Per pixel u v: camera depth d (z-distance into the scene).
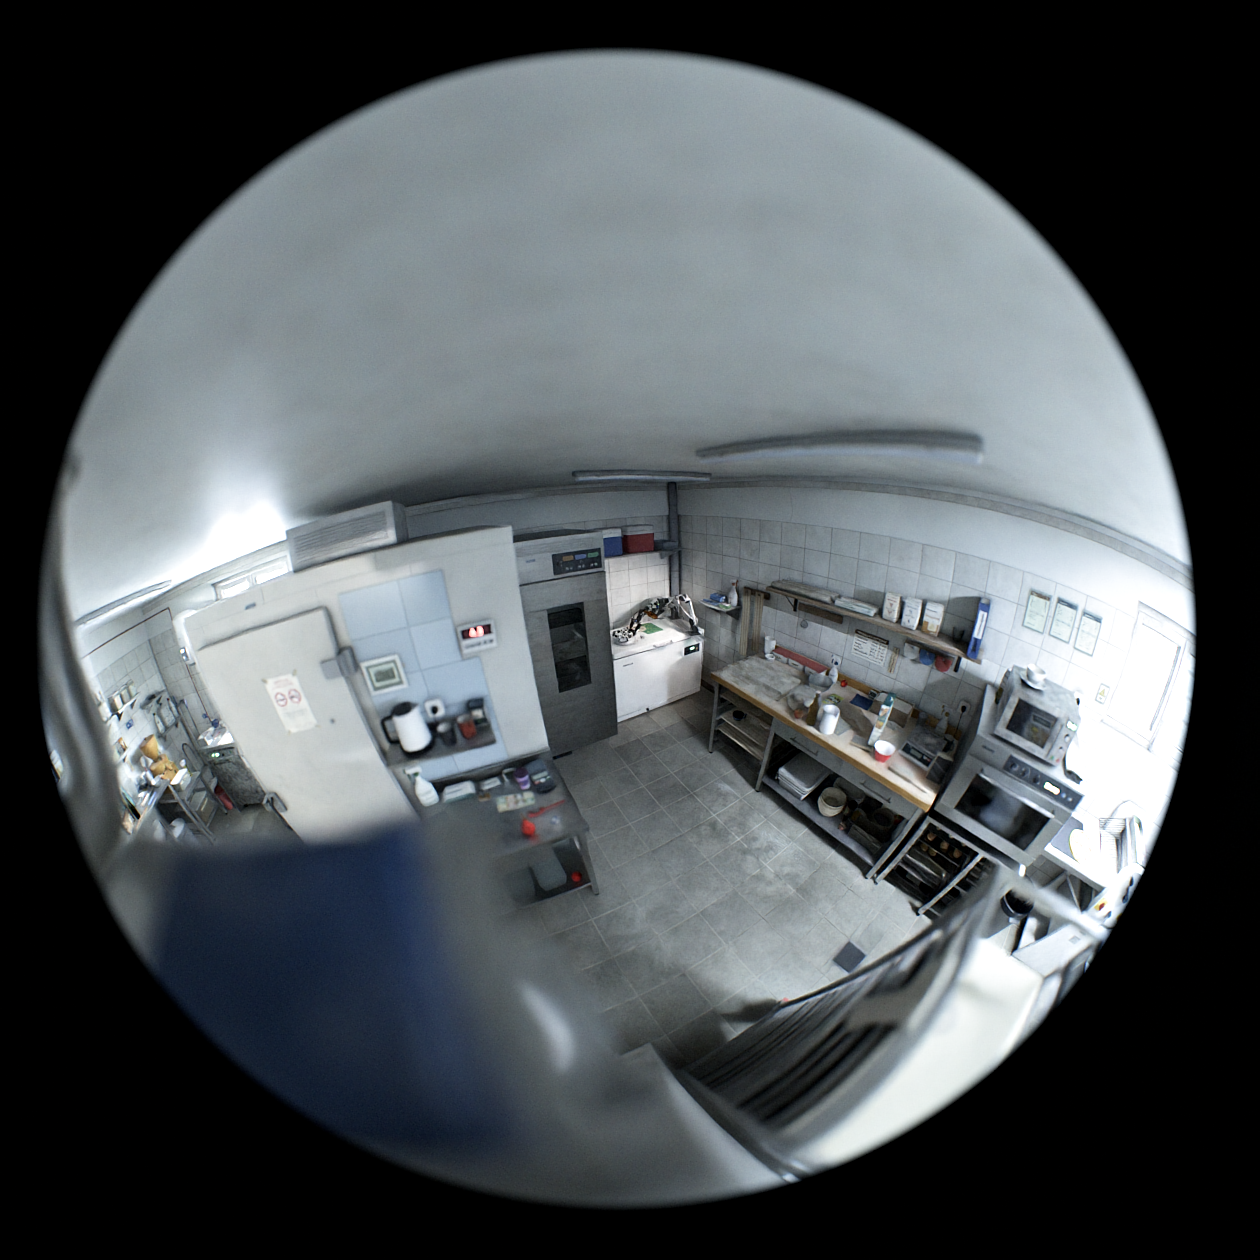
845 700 2.051
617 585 3.797
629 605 3.952
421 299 0.180
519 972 0.085
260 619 0.921
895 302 0.142
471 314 0.238
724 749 2.998
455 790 1.526
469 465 1.262
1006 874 0.176
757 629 3.018
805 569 2.439
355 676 1.235
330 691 1.123
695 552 3.688
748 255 0.153
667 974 1.160
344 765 1.221
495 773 1.703
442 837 0.154
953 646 1.277
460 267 0.152
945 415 0.370
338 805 1.236
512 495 2.933
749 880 1.691
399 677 1.334
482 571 1.404
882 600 1.861
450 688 1.478
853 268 0.122
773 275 0.175
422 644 1.357
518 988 0.078
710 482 3.175
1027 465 0.353
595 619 2.696
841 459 1.235
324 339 0.167
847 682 2.187
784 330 0.285
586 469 2.003
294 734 1.054
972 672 1.268
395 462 0.865
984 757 0.816
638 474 2.221
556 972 0.225
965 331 0.115
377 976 0.059
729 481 2.940
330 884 0.094
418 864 0.130
